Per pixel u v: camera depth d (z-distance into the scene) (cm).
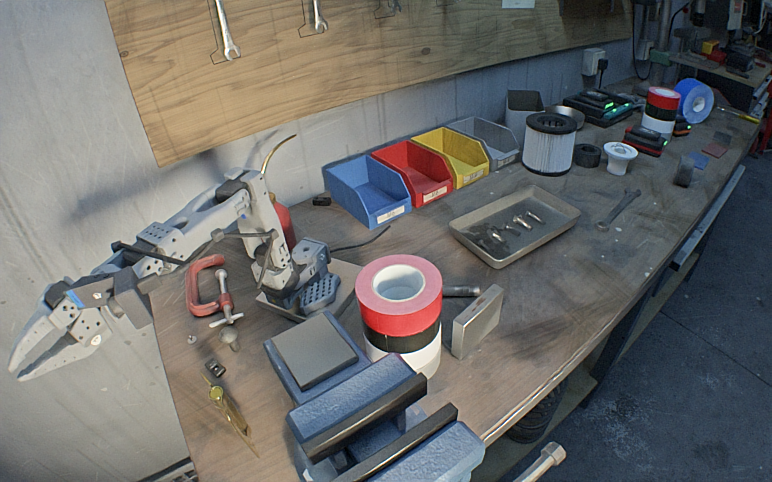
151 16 55.0
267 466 41.9
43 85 51.0
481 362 51.7
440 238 75.0
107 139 61.6
